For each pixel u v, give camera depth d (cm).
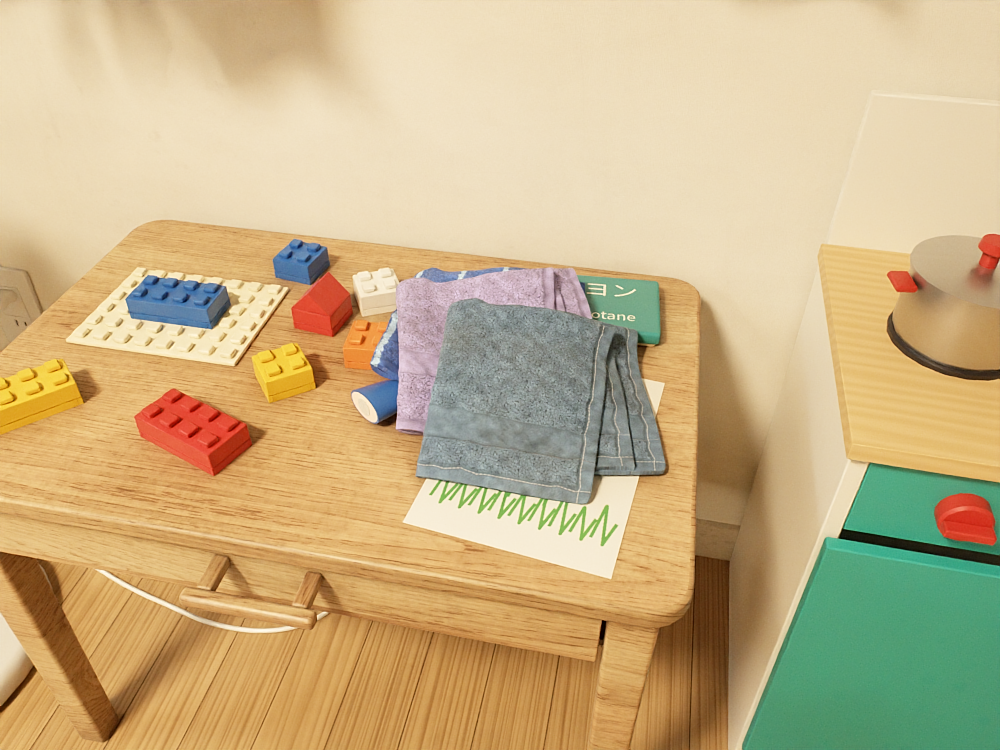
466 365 64.6
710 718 91.3
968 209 71.6
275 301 78.2
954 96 68.5
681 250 82.5
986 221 71.9
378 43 75.9
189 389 68.9
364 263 84.2
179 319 74.6
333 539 56.9
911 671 68.5
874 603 64.4
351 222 88.6
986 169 69.3
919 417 58.1
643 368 71.6
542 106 76.3
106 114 86.6
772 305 84.2
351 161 84.0
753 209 78.3
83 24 80.9
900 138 69.2
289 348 68.9
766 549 83.5
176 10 78.0
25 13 81.4
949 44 66.2
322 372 70.8
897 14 65.7
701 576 105.9
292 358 67.9
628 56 72.0
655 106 74.2
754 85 71.3
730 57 70.3
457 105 78.0
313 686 93.7
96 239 97.6
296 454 63.2
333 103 80.5
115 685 93.6
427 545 56.6
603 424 63.8
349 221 88.6
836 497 60.7
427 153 81.7
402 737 89.3
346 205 87.4
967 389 60.5
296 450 63.5
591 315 74.8
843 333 65.7
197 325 74.6
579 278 79.5
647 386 69.7
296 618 57.1
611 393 65.8
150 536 58.4
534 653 97.2
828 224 77.6
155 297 74.1
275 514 58.6
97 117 87.1
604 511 59.0
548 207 82.6
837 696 72.7
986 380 61.3
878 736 75.1
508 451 61.1
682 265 83.5
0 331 111.1
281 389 67.4
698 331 75.9
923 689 69.6
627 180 79.1
